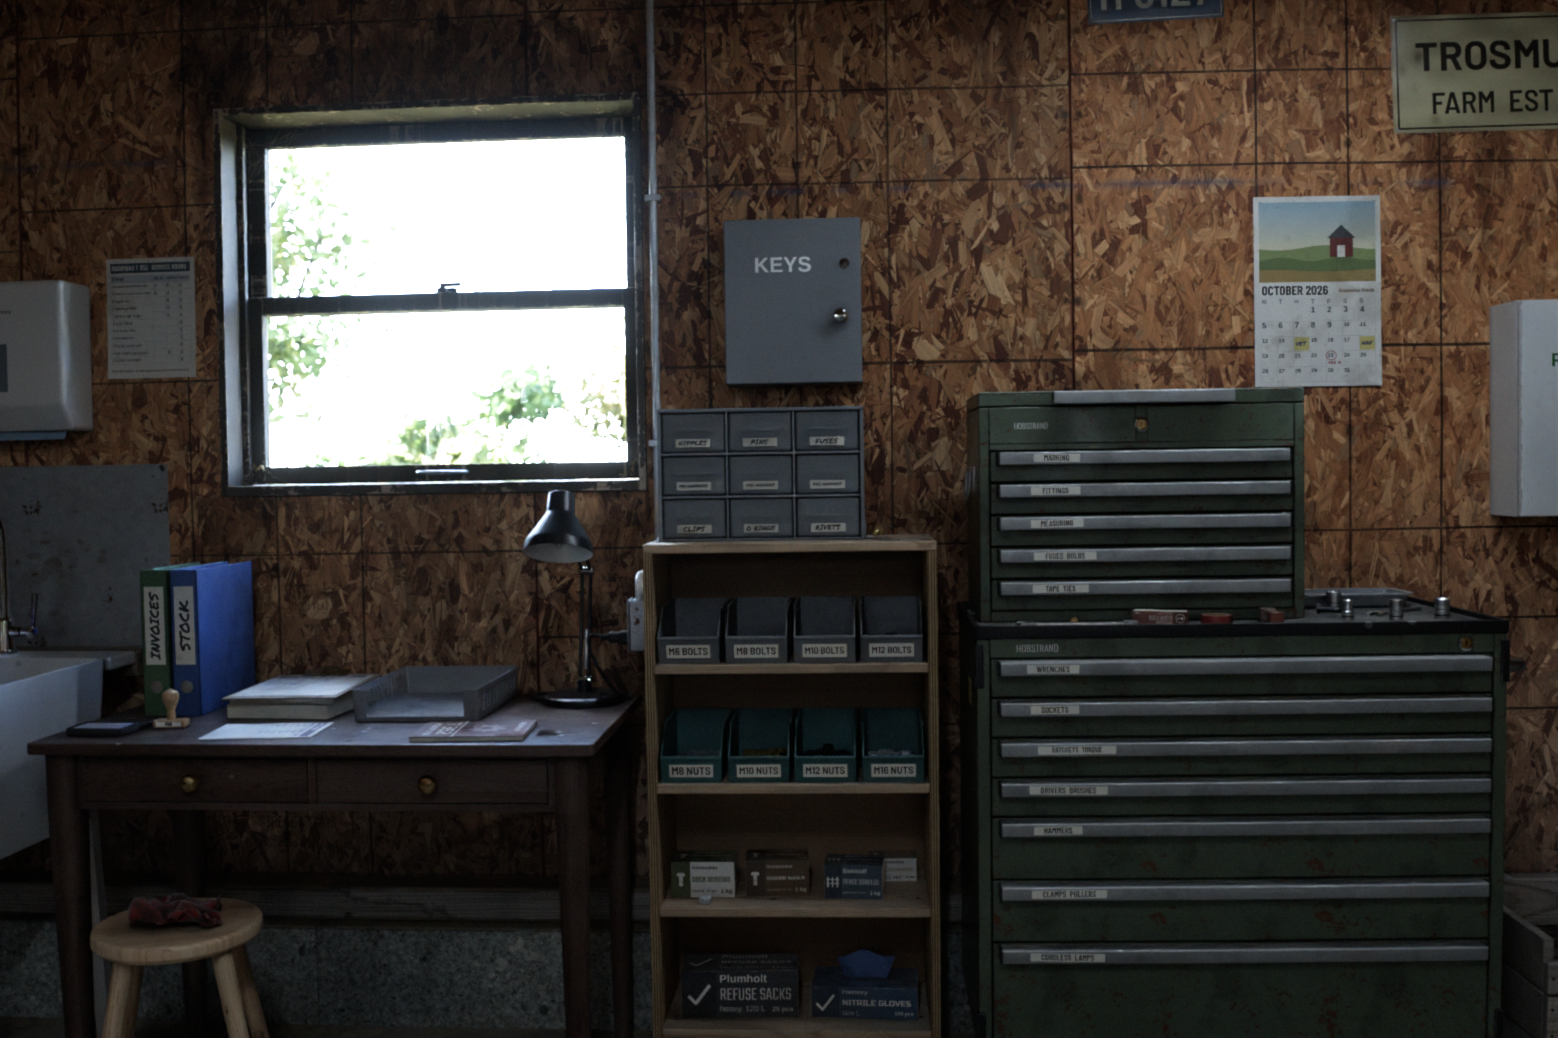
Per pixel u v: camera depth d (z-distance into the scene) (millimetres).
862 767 2892
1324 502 3063
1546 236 3014
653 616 2752
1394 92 3018
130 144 3181
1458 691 2483
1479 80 3007
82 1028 2578
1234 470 2636
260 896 3149
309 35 3148
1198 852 2520
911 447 3108
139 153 3181
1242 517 2605
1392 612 2583
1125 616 2656
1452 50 3007
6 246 3207
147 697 2813
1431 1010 2507
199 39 3163
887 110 3083
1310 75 3029
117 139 3183
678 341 3128
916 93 3078
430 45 3134
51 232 3200
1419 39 3011
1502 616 3051
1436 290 3032
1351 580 3066
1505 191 3015
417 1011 3098
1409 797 2495
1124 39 3049
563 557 2755
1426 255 3030
